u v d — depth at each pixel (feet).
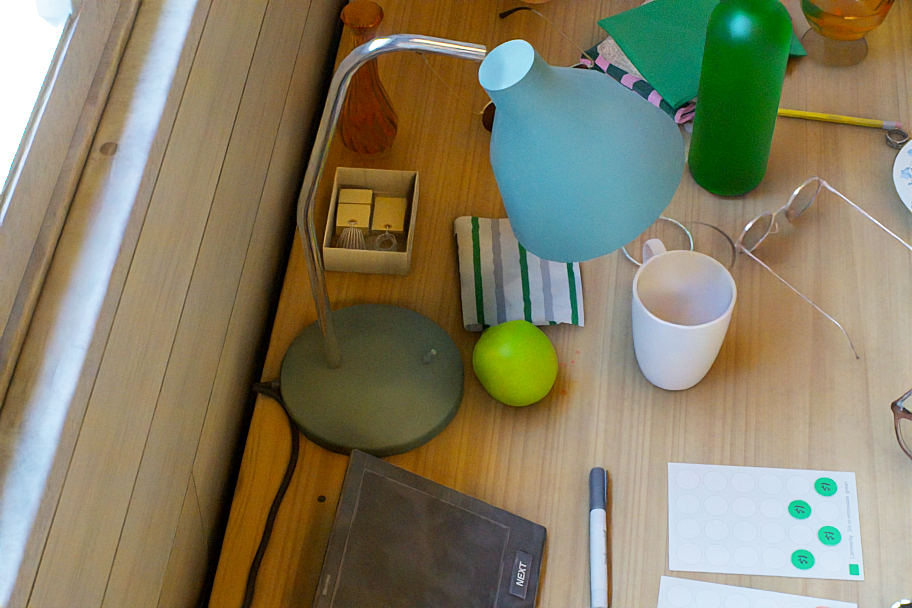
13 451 2.910
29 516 2.833
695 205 5.421
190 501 4.515
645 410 4.938
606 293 5.202
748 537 4.676
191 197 4.209
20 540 2.804
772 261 5.281
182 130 4.054
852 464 4.825
